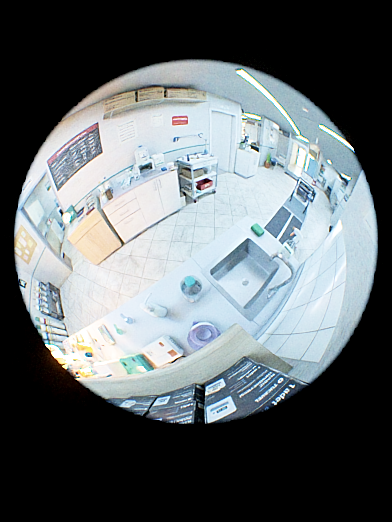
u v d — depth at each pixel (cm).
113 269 165.9
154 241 194.0
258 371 5.3
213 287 65.1
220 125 215.3
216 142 276.3
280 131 387.3
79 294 130.4
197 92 63.7
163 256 178.8
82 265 166.4
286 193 281.7
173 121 124.6
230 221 213.0
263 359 10.8
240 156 264.9
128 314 54.9
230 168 313.1
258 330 48.0
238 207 234.1
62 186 66.5
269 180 318.5
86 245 127.7
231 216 219.9
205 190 239.0
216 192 263.2
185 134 160.4
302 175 230.6
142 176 149.3
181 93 58.5
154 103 69.3
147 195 159.7
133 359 31.1
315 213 241.2
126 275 161.3
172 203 201.8
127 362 28.8
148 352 37.0
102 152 93.4
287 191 290.1
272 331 36.6
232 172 320.2
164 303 60.3
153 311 44.6
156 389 6.6
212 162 191.8
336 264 18.9
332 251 26.5
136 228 183.5
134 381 7.0
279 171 394.5
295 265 67.7
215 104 114.8
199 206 236.4
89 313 114.8
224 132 228.0
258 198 254.3
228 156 284.1
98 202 135.3
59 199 73.1
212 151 314.5
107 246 161.5
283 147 490.9
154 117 99.7
